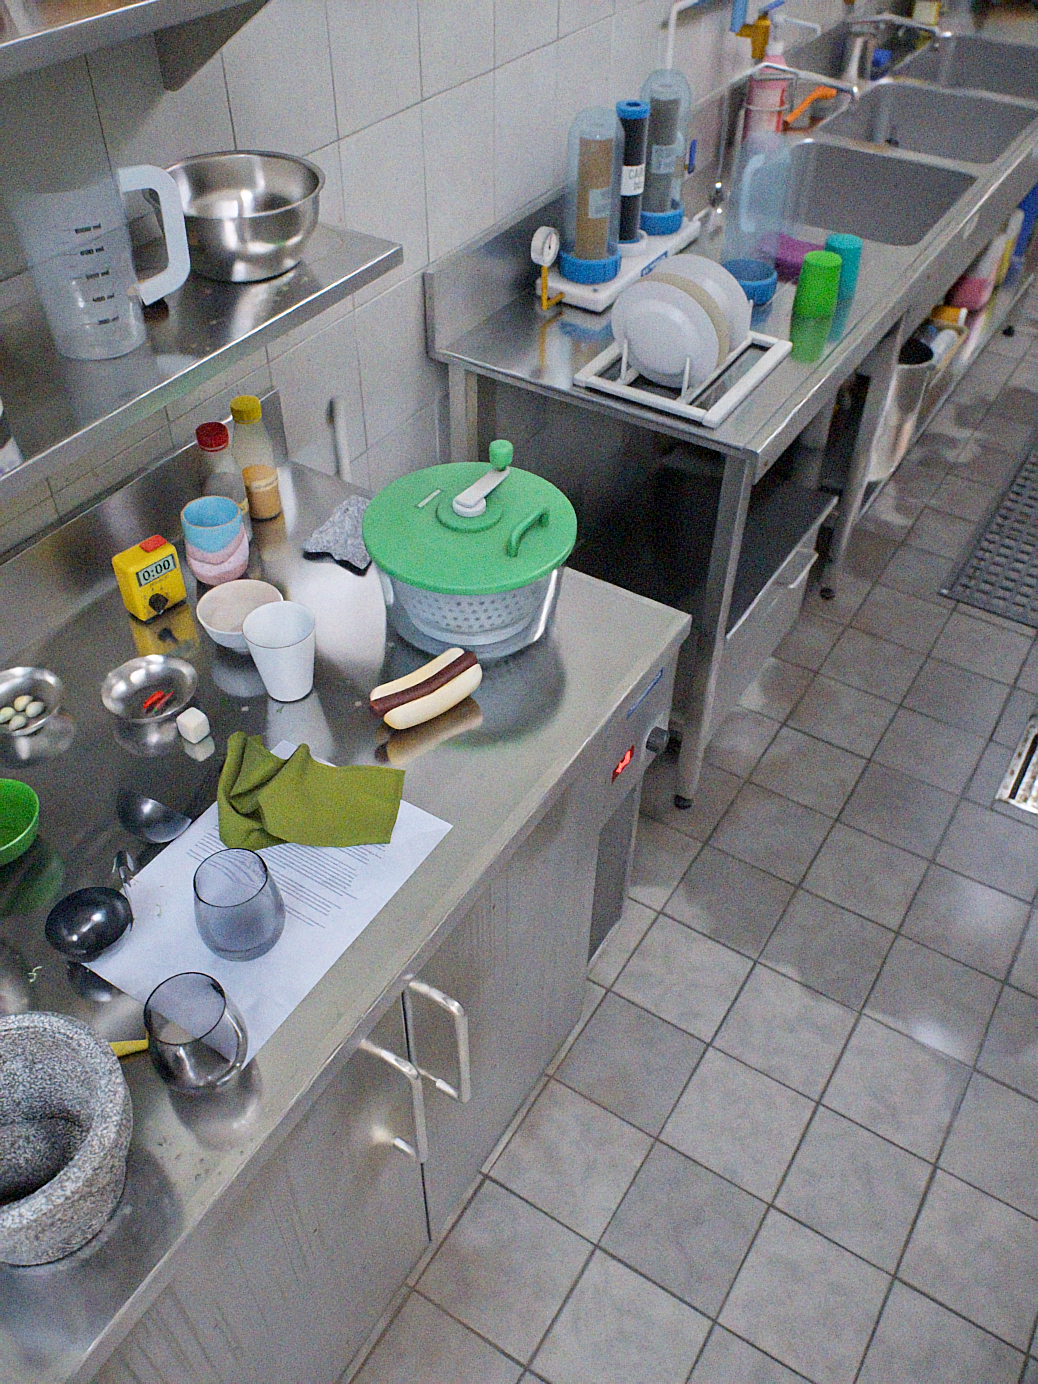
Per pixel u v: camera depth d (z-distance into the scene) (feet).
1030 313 13.152
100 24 3.034
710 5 7.859
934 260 7.450
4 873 3.888
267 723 4.409
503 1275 5.620
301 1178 3.630
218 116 4.611
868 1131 6.162
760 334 6.552
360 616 4.869
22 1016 3.006
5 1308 2.907
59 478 4.629
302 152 5.089
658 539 7.934
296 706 4.477
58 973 3.611
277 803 3.965
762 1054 6.480
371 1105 3.915
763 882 7.345
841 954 6.962
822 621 9.200
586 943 5.589
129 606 4.806
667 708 5.270
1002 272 11.807
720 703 7.931
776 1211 5.852
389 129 5.528
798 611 9.014
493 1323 5.463
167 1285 3.107
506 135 6.381
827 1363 5.349
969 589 9.507
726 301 6.022
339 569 5.099
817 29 8.145
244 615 4.800
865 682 8.690
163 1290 3.098
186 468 5.137
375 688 4.338
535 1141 6.106
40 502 4.602
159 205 4.032
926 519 10.216
